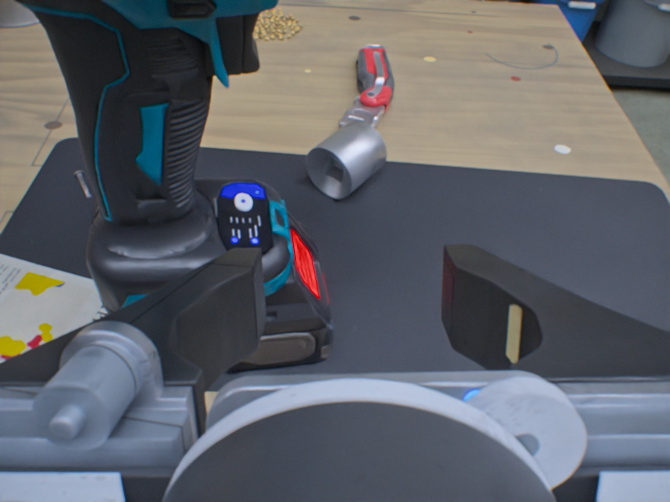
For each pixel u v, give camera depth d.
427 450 0.057
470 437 0.062
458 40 0.616
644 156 0.493
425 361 0.336
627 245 0.413
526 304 0.125
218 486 0.057
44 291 0.353
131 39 0.183
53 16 0.176
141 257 0.251
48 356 0.108
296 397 0.067
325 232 0.403
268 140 0.475
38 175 0.425
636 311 0.371
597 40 2.018
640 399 0.091
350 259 0.387
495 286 0.138
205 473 0.061
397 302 0.364
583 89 0.563
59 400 0.080
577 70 0.588
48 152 0.448
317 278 0.333
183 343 0.128
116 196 0.235
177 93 0.203
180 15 0.178
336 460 0.054
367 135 0.413
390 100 0.510
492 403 0.070
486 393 0.072
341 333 0.346
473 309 0.147
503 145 0.491
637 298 0.379
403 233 0.407
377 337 0.345
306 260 0.322
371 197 0.431
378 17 0.641
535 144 0.495
